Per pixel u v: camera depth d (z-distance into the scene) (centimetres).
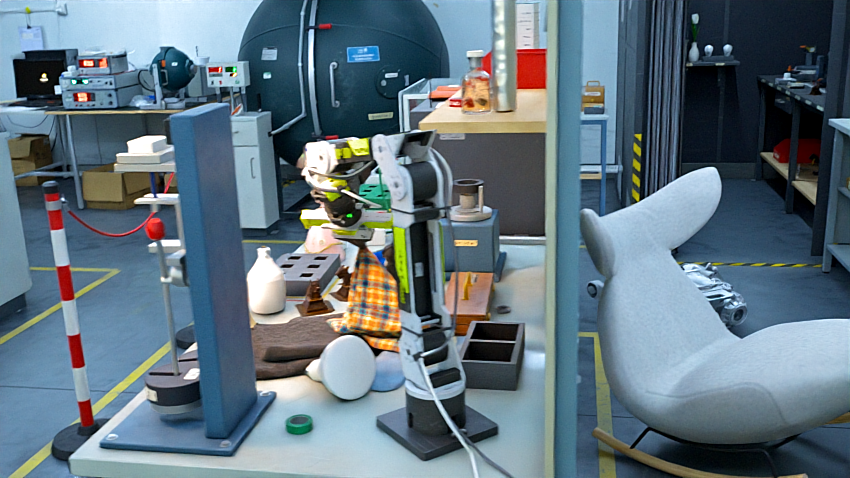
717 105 662.0
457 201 243.7
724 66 653.2
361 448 131.2
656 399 260.0
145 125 744.6
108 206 649.6
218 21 714.8
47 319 422.3
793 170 556.8
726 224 545.3
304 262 212.6
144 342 388.7
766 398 234.3
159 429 136.9
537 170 237.2
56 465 286.4
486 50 682.4
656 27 454.3
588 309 408.6
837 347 236.4
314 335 167.6
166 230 581.9
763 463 271.6
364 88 542.2
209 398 131.3
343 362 145.4
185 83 633.1
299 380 155.5
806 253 480.8
